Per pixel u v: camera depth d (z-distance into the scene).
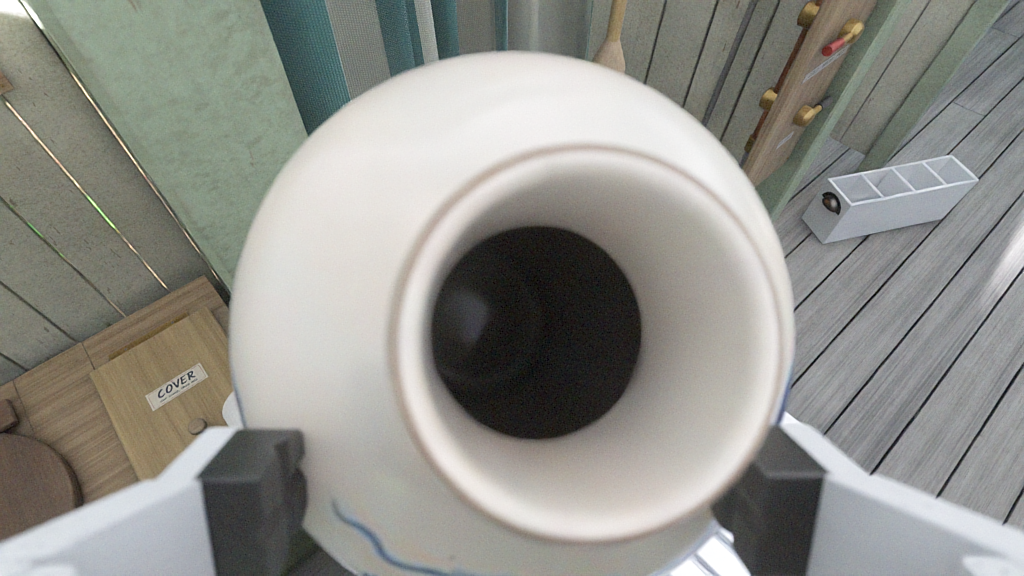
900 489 0.072
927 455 1.525
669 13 1.138
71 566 0.057
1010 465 1.507
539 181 0.059
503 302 0.298
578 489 0.066
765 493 0.077
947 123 2.377
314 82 0.275
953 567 0.063
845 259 1.948
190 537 0.074
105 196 1.099
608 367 0.223
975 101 2.467
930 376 1.667
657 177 0.059
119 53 0.190
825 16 0.740
